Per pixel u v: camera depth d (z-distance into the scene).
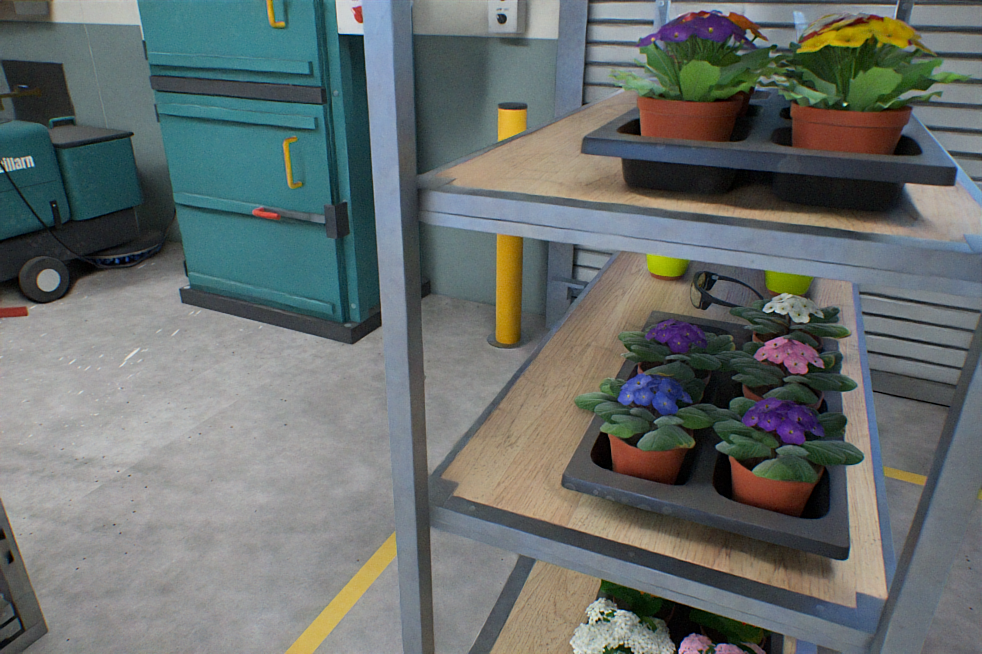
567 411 1.083
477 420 1.056
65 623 1.507
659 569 0.782
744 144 0.652
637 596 1.166
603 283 1.578
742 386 1.002
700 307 1.435
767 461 0.790
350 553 1.706
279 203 2.646
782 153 0.616
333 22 2.304
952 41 1.989
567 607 1.319
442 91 2.820
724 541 0.825
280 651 1.448
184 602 1.563
